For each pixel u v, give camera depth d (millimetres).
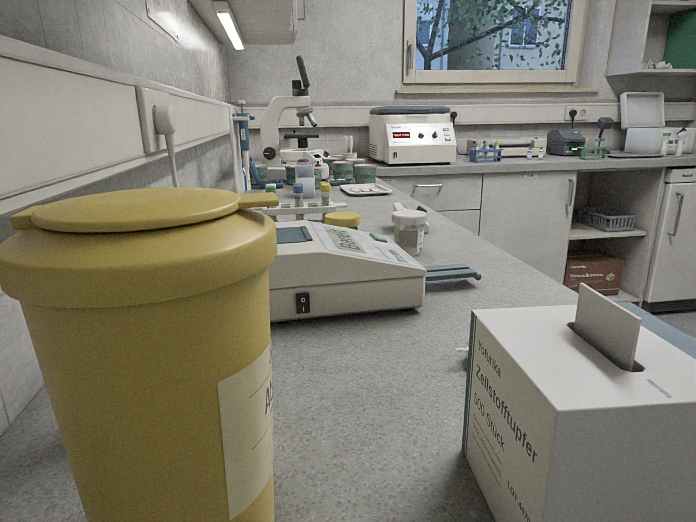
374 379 424
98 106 447
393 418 369
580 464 207
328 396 400
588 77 2832
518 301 595
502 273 701
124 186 677
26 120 315
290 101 1680
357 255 533
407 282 548
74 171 385
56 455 334
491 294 620
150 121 597
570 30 2796
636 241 2611
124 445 183
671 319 2622
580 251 2793
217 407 193
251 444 215
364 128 2664
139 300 160
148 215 171
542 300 597
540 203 2330
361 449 335
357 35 2519
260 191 1512
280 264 509
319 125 2567
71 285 155
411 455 329
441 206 2251
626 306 302
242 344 197
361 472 314
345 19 2487
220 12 1369
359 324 537
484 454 287
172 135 628
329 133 2641
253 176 1567
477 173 2231
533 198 2315
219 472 203
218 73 1999
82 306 158
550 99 2786
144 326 168
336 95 2593
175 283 163
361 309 545
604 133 2905
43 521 279
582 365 232
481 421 290
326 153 2072
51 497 297
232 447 204
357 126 2603
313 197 1370
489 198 2278
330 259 519
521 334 266
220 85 2050
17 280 161
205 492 201
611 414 200
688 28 2628
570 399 205
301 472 315
